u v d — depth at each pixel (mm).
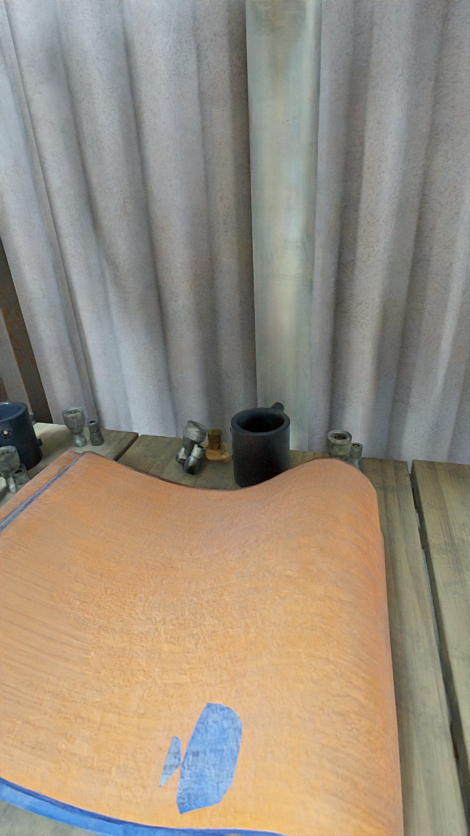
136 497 501
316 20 510
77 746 281
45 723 293
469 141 589
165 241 772
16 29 675
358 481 437
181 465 655
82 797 256
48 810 272
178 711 283
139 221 791
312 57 524
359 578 325
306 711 234
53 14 671
